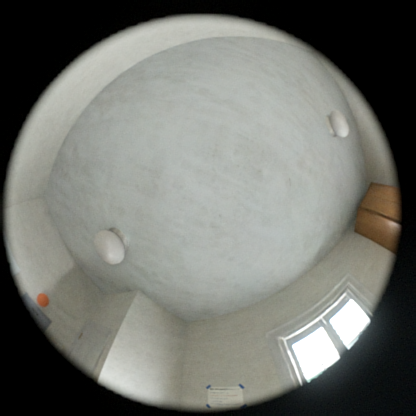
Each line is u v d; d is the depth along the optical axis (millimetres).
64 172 427
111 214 530
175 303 766
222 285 682
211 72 297
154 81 307
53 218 545
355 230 472
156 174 474
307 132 379
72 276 562
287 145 420
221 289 696
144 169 465
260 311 685
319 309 341
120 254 483
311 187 480
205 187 494
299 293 594
